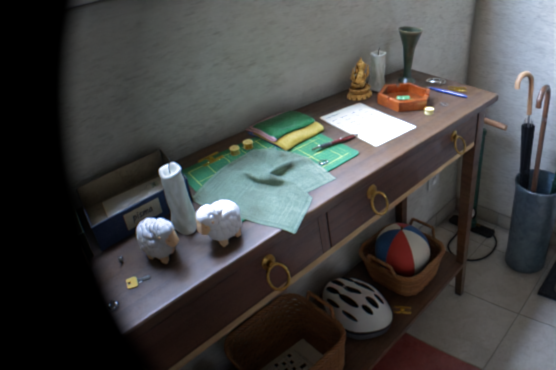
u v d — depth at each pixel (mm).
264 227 588
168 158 590
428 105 1197
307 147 853
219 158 717
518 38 1827
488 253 1913
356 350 1057
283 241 639
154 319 332
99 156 465
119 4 467
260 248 551
